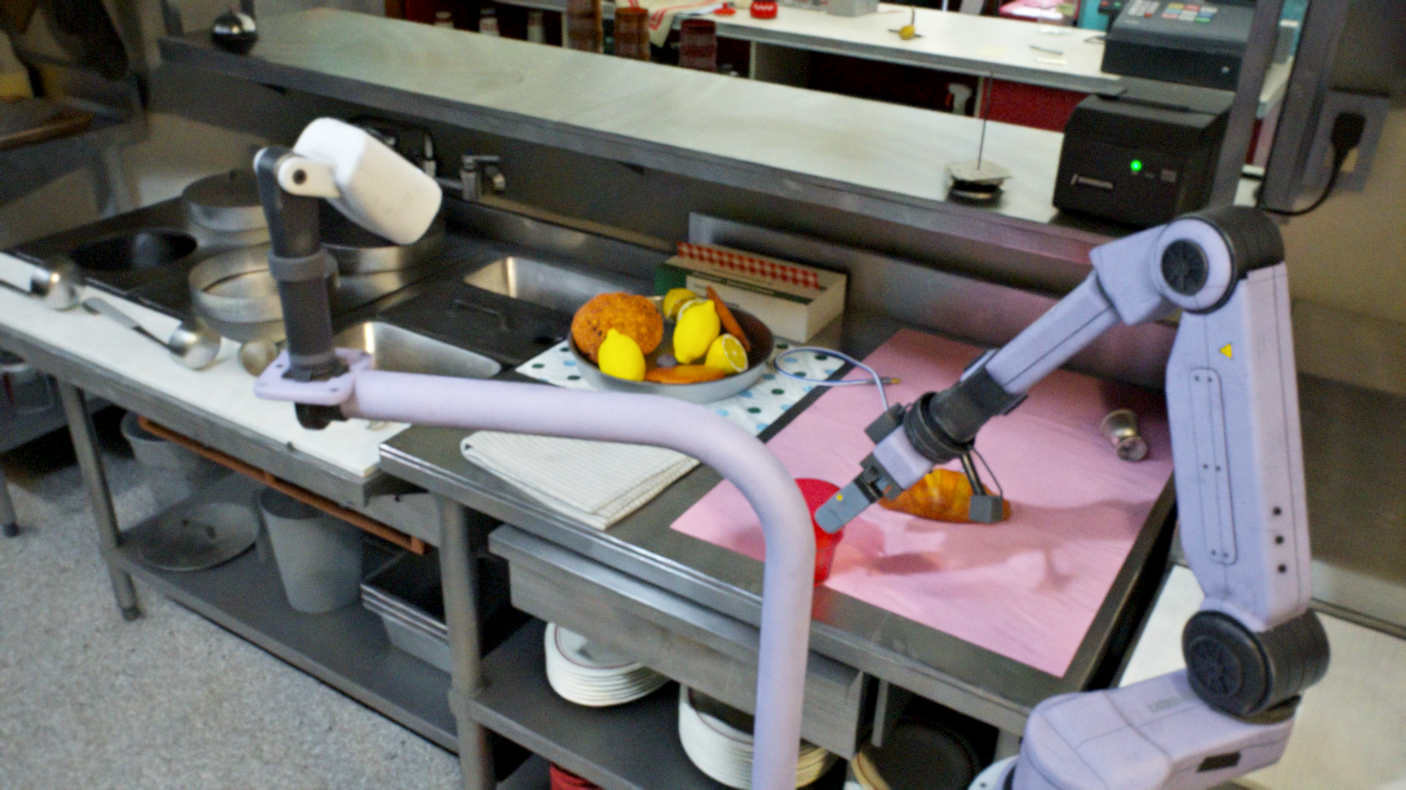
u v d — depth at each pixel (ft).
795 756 2.754
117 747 7.418
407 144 7.792
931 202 5.084
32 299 6.490
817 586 4.152
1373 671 3.828
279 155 2.219
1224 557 2.787
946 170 5.220
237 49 7.284
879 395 5.411
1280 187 5.032
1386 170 4.805
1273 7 4.160
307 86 6.928
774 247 6.374
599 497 4.516
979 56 11.882
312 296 2.347
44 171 10.361
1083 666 3.815
